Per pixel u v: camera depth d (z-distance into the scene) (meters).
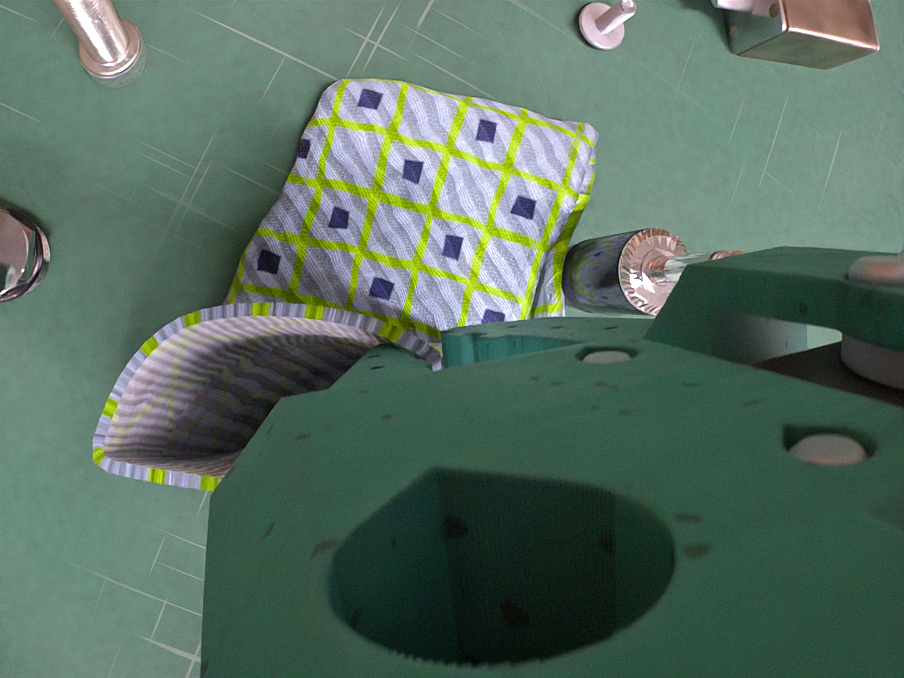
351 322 0.101
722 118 0.214
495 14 0.190
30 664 0.160
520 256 0.171
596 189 0.202
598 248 0.155
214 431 0.145
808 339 0.228
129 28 0.151
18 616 0.159
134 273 0.166
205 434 0.142
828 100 0.229
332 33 0.177
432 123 0.168
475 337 0.103
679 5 0.208
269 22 0.172
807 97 0.225
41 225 0.158
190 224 0.170
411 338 0.099
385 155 0.170
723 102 0.214
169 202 0.168
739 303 0.056
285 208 0.171
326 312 0.102
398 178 0.171
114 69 0.151
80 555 0.164
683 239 0.211
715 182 0.214
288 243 0.172
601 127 0.201
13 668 0.159
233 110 0.171
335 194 0.171
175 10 0.165
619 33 0.198
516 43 0.193
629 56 0.203
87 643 0.165
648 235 0.143
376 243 0.174
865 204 0.235
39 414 0.160
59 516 0.162
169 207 0.168
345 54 0.179
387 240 0.174
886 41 0.239
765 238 0.221
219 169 0.171
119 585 0.168
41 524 0.161
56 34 0.156
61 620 0.163
